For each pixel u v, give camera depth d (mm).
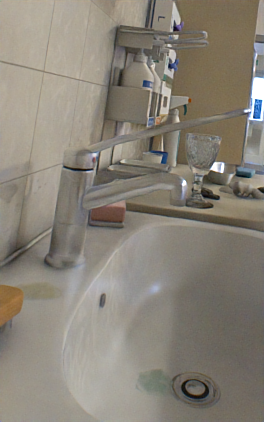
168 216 871
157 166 1091
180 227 800
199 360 590
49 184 646
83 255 562
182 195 542
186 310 720
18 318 401
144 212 875
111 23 883
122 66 1006
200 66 1684
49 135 623
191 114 1668
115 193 544
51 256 537
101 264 559
